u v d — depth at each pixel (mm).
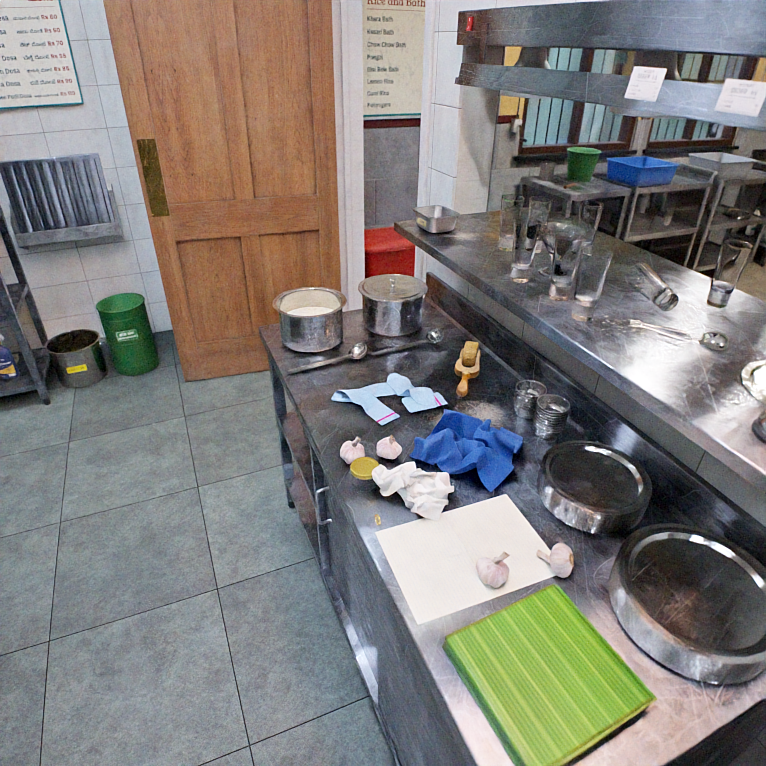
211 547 2022
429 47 1580
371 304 1659
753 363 931
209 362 2966
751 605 822
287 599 1837
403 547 992
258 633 1727
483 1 1322
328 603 1827
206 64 2221
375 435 1273
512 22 1206
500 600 898
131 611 1781
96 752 1406
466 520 1050
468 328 1709
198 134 2358
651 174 3619
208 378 3032
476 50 1469
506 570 914
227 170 2475
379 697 1315
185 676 1598
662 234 3839
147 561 1959
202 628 1737
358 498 1098
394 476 1079
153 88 2212
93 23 2391
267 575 1920
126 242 2952
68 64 2419
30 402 2809
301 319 1537
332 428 1294
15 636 1686
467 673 767
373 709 1529
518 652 790
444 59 1546
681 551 915
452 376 1500
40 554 1970
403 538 1010
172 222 2515
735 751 977
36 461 2413
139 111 2231
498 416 1343
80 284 2964
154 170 2370
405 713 1096
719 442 747
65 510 2163
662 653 784
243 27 2187
